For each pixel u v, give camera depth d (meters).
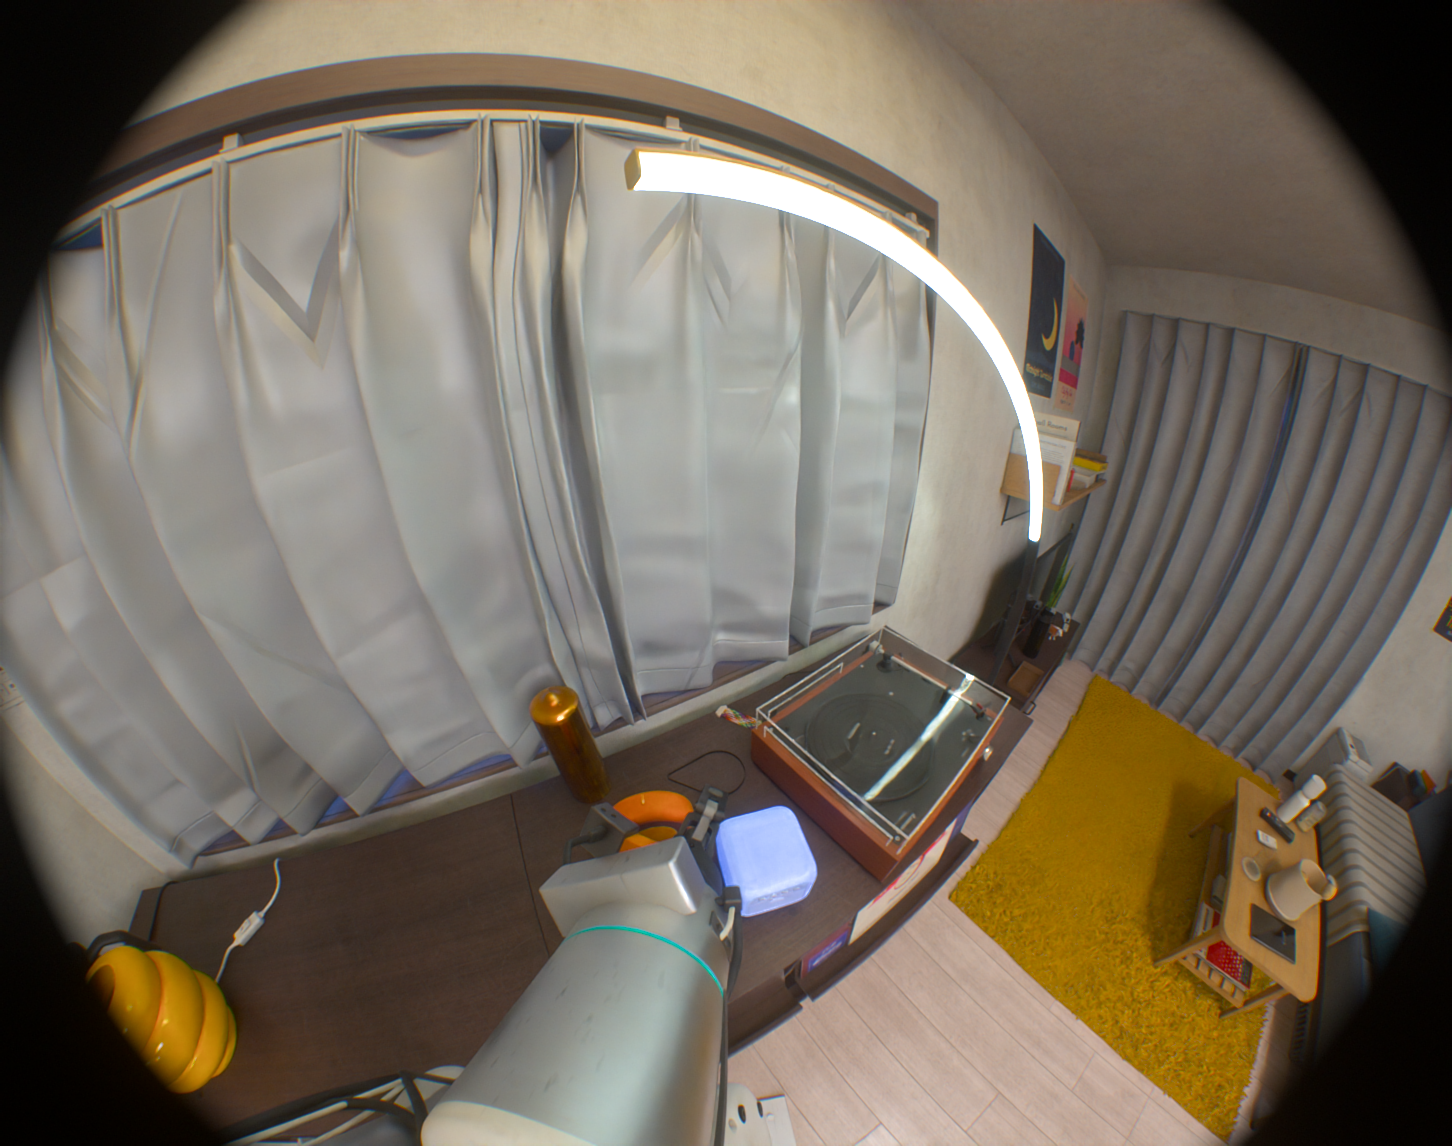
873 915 0.605
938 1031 0.603
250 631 0.268
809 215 0.220
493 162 0.249
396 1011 0.208
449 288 0.307
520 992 0.274
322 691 0.368
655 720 0.719
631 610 0.615
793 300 0.475
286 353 0.221
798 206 0.206
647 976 0.116
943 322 0.694
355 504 0.335
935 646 1.382
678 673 0.696
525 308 0.337
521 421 0.386
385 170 0.194
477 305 0.300
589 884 0.174
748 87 0.303
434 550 0.379
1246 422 0.837
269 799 0.302
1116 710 1.527
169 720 0.206
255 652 0.274
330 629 0.331
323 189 0.161
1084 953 0.655
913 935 0.879
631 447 0.503
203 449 0.194
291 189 0.140
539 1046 0.069
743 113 0.317
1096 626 1.802
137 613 0.154
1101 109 0.344
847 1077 0.537
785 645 0.766
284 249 0.169
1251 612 0.960
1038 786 1.270
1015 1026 0.550
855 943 0.606
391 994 0.224
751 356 0.524
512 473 0.384
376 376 0.270
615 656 0.654
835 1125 0.424
